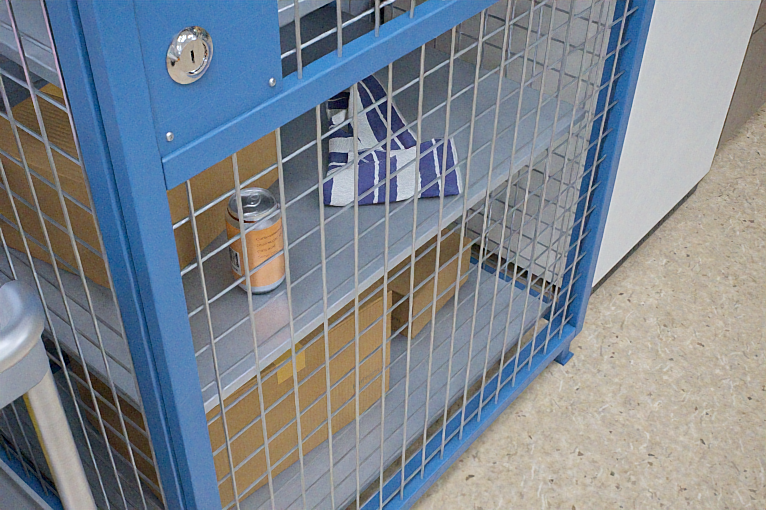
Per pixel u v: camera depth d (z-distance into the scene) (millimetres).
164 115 667
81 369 1374
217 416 909
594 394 1728
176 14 634
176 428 858
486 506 1539
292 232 1200
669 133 1788
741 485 1577
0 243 966
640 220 1894
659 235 2089
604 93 1403
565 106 1445
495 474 1588
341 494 1395
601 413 1694
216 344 1046
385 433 1484
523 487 1569
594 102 1607
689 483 1579
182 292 764
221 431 1257
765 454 1628
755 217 2144
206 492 933
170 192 1065
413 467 1453
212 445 1258
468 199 1259
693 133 1914
